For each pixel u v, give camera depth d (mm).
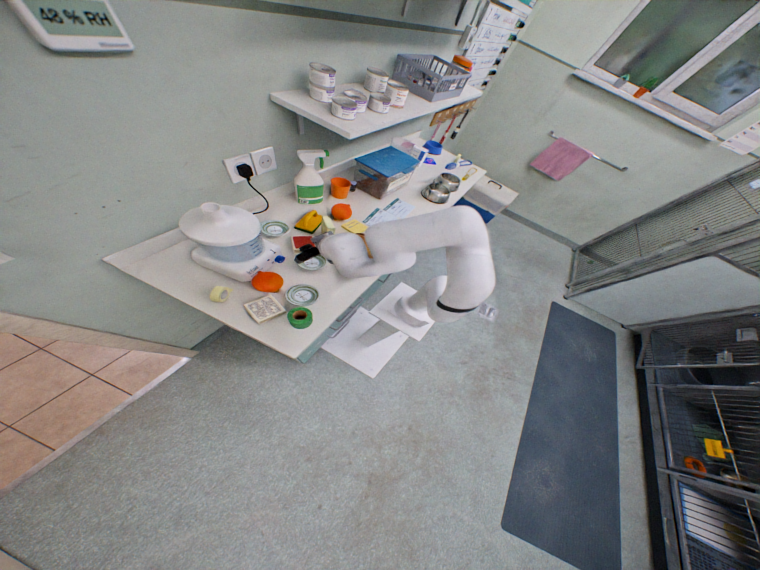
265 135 652
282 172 804
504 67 1873
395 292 857
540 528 1230
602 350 2081
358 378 1402
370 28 670
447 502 1188
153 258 623
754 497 1159
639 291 1936
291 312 571
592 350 2050
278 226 786
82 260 519
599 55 1678
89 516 875
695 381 1841
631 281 1891
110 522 881
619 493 1439
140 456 993
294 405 1241
